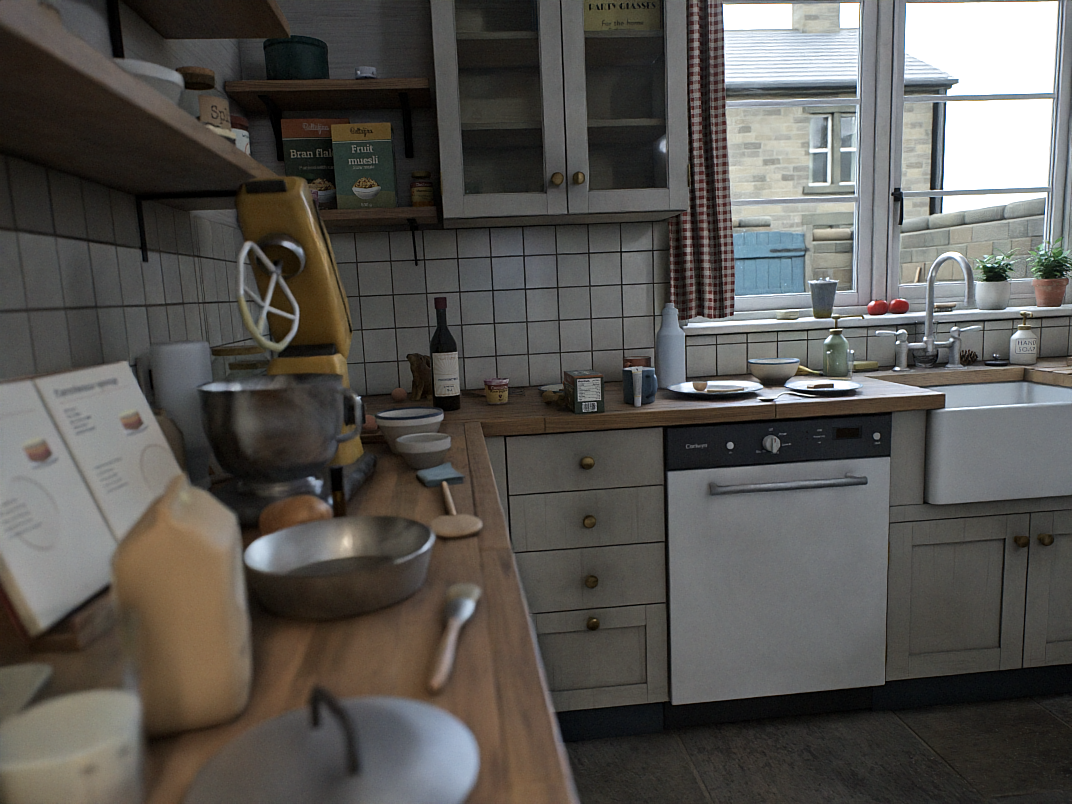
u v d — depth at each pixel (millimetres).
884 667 2121
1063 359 2626
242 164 1201
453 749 514
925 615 2133
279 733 527
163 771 530
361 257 2406
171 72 1082
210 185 1351
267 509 980
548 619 2014
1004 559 2126
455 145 2089
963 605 2141
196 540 557
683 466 1977
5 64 644
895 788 1886
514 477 1950
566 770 512
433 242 2421
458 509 1136
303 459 1112
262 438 1076
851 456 2020
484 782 502
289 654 696
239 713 589
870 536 2060
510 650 684
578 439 1953
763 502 2015
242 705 592
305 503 962
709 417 1959
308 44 2130
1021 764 1957
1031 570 2137
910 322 2601
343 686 634
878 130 2694
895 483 2059
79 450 862
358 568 887
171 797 501
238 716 596
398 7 2322
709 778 1954
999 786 1878
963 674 2231
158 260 1515
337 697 617
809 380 2380
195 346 1199
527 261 2459
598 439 1958
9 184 1012
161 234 1540
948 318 2612
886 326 2613
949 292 2817
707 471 1988
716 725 2185
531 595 2000
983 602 2146
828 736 2110
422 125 2377
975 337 2651
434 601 800
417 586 821
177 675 563
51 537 761
